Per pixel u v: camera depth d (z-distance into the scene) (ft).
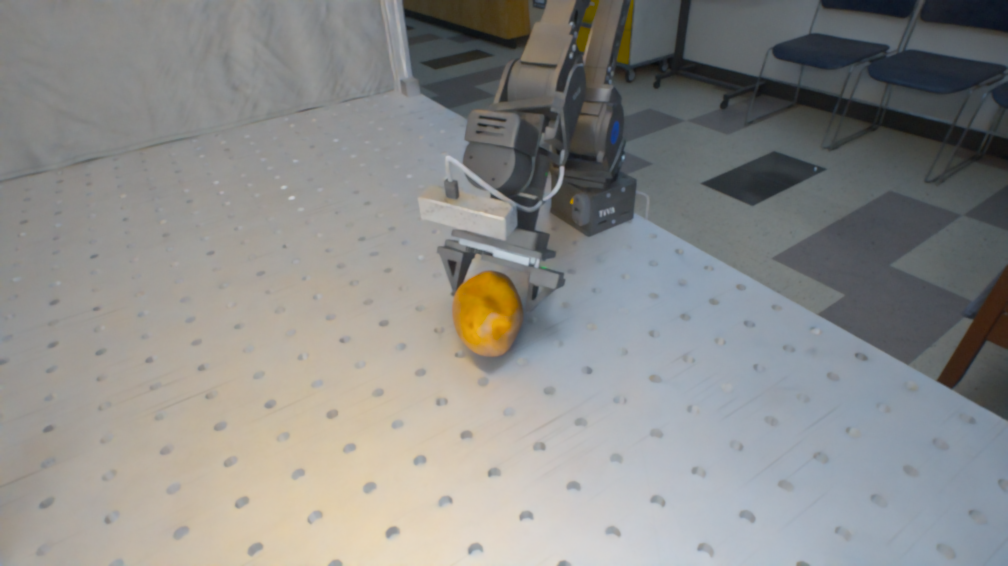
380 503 1.578
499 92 1.886
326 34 4.169
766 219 8.057
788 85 11.739
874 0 9.768
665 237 2.615
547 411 1.814
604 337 2.084
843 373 1.880
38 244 2.866
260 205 3.090
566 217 2.757
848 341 2.001
